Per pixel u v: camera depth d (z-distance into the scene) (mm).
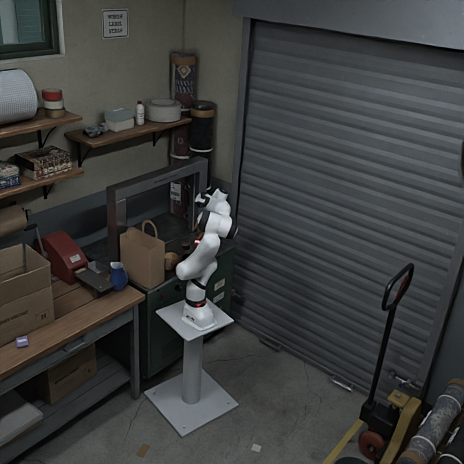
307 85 3259
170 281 3310
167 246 3667
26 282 2637
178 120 3679
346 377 3723
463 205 2873
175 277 3337
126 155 3759
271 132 3534
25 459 3033
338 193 3340
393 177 3075
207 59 3733
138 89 3644
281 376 3759
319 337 3776
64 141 3317
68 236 3263
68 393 3259
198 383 3400
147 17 3499
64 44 3096
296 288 3775
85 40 3195
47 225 3429
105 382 3369
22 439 2947
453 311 3138
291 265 3751
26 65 2958
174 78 3779
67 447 3122
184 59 3656
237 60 3571
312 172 3424
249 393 3595
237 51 3549
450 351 3232
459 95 2725
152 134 3888
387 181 3113
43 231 3420
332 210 3401
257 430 3319
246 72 3451
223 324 3151
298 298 3793
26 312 2712
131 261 3211
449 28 2492
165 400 3474
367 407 3123
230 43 3565
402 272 2735
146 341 3372
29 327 2759
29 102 2732
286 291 3848
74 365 3224
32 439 2951
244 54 3415
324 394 3629
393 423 3040
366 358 3560
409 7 2577
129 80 3557
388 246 3225
